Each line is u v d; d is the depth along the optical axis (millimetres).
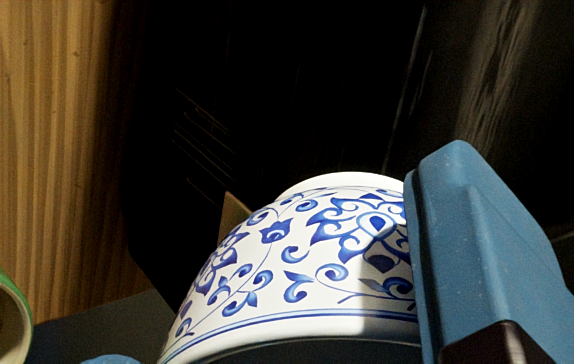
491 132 305
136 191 443
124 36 400
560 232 390
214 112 363
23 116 386
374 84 280
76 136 411
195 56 368
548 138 336
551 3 288
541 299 119
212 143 369
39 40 372
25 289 438
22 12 361
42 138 399
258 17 323
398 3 265
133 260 478
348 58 287
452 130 288
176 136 395
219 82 355
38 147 400
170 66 388
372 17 274
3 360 336
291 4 305
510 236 125
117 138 427
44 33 372
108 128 421
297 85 301
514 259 118
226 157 361
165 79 395
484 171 139
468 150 138
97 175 431
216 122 363
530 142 328
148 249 443
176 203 397
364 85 284
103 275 469
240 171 353
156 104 407
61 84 391
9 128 385
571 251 404
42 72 381
